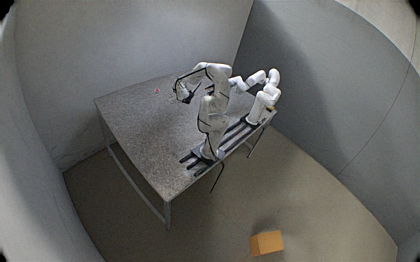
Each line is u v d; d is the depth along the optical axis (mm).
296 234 1668
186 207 1718
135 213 1502
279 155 2666
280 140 2969
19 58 398
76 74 1093
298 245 1549
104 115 1190
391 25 634
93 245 1038
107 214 1378
